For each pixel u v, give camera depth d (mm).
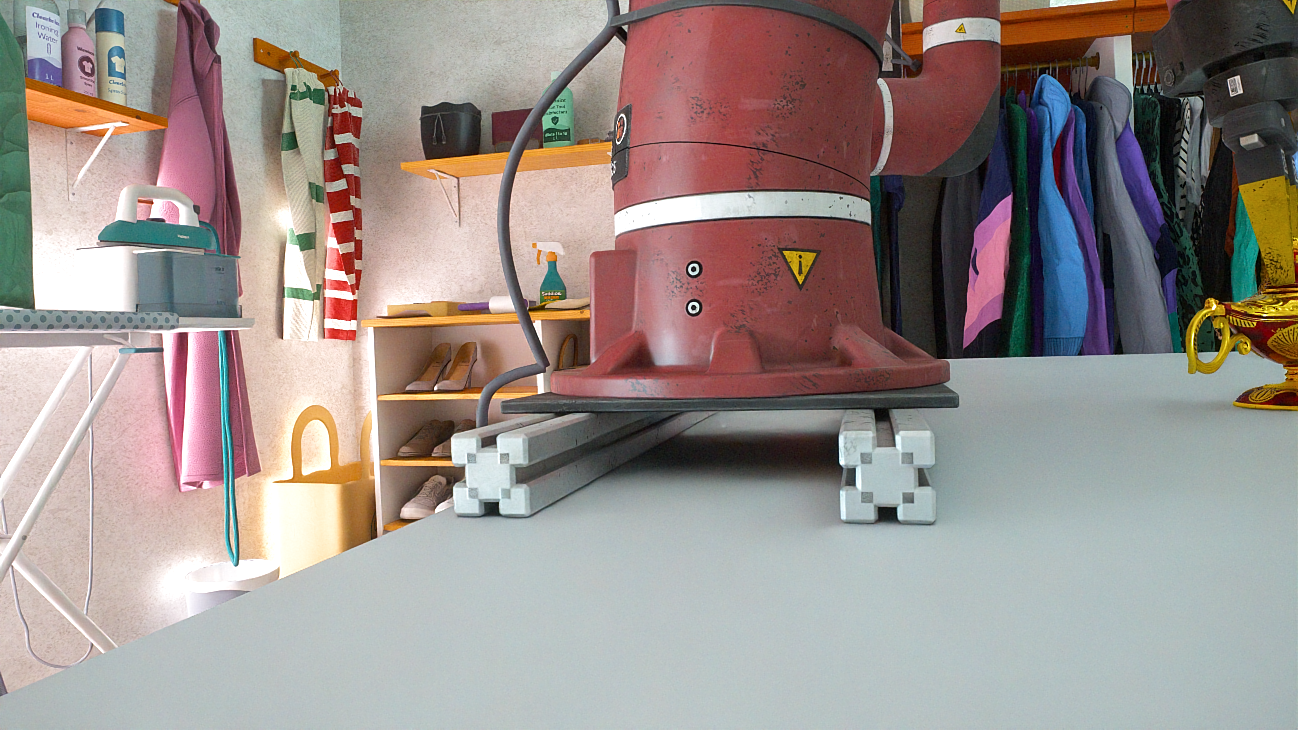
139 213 2099
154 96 2149
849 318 414
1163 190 1788
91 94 1825
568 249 2731
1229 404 628
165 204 2056
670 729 139
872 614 193
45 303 1850
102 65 1874
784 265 401
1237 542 240
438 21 2820
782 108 398
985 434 506
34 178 1830
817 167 407
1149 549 237
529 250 2766
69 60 1790
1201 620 179
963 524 277
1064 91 1822
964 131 1194
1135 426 517
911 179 2457
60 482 1874
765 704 148
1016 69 2065
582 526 295
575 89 2706
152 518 2114
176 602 2178
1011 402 710
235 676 167
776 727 139
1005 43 1934
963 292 1947
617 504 332
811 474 386
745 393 368
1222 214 1745
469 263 2822
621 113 446
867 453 281
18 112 1093
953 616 189
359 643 185
